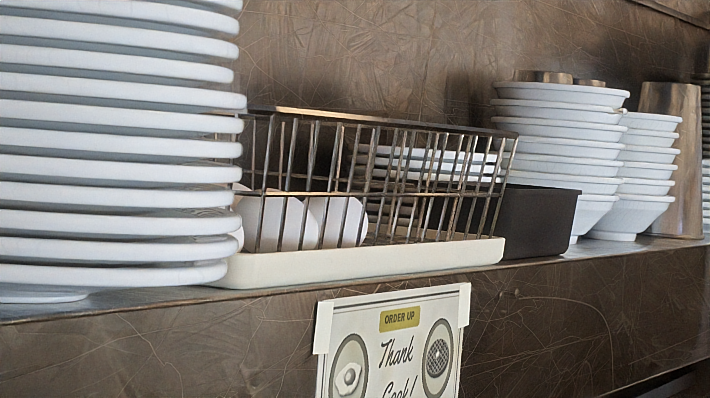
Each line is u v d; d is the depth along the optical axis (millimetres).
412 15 1438
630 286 1327
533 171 1323
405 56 1432
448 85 1526
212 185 701
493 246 1034
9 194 578
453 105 1541
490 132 994
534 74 1583
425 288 936
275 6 1210
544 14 1746
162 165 599
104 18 591
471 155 981
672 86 1616
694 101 1622
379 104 1392
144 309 673
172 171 601
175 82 631
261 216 762
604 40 1949
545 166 1315
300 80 1257
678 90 1615
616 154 1347
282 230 784
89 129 599
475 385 1028
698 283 1534
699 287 1539
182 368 705
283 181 1248
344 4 1314
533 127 1320
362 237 906
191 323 708
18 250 576
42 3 569
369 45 1364
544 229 1147
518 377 1099
